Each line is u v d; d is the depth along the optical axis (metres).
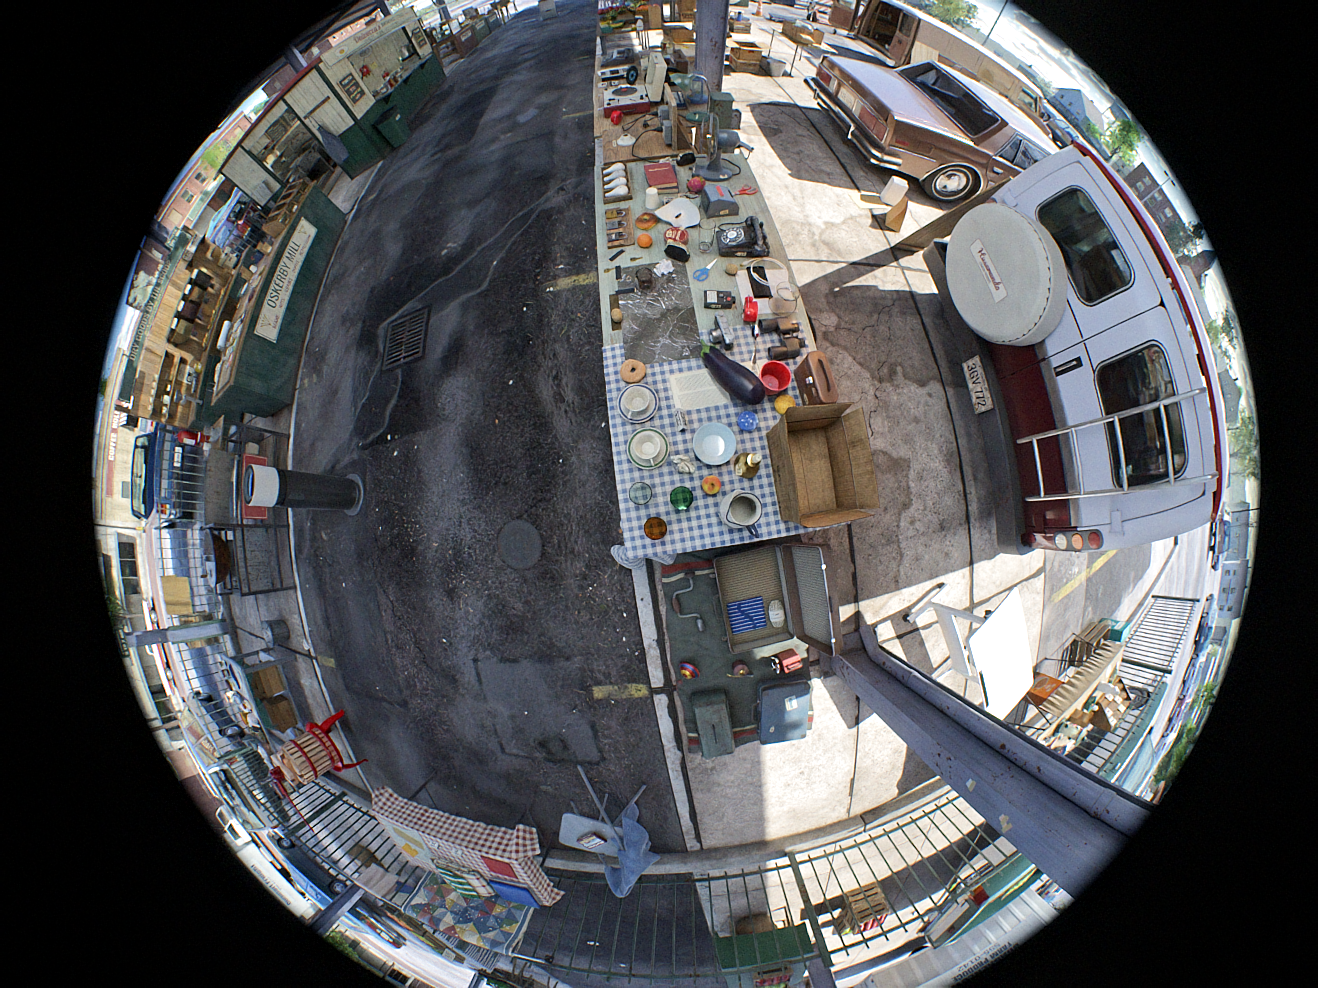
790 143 2.227
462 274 2.094
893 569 1.872
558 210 2.138
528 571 1.890
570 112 2.319
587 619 1.863
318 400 2.025
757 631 1.838
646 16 1.621
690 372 1.206
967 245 1.099
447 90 2.620
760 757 1.762
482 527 1.916
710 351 1.143
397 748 1.736
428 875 0.909
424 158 2.326
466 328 2.044
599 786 1.742
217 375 1.154
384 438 1.978
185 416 1.102
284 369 1.839
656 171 1.249
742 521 1.152
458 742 1.764
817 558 1.560
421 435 1.975
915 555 1.878
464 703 1.801
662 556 1.222
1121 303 0.464
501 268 2.089
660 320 1.226
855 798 1.694
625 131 1.334
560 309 2.043
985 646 1.146
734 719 1.790
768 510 1.159
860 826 1.541
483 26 2.661
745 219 1.193
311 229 1.710
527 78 2.502
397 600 1.869
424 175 2.277
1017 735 0.575
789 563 1.781
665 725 1.794
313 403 2.024
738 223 1.265
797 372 1.160
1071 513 0.973
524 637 1.852
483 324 2.044
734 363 1.109
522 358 2.013
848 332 2.017
